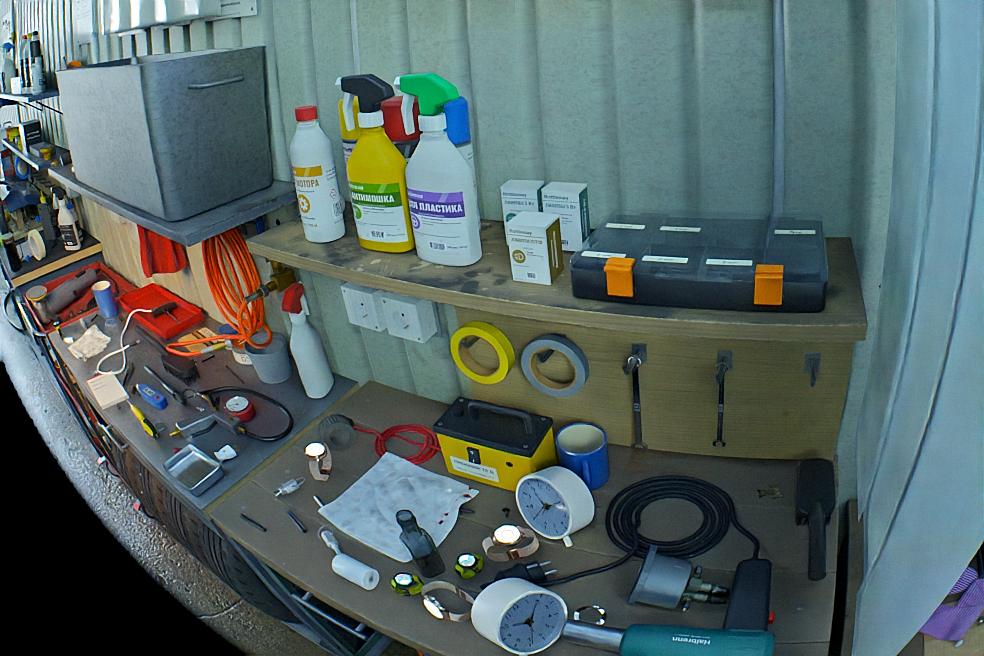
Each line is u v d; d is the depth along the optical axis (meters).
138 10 0.990
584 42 0.822
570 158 0.852
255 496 0.620
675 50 0.792
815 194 0.767
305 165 0.754
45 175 1.635
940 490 0.642
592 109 0.832
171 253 1.154
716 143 0.793
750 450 0.827
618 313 0.599
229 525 0.522
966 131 0.702
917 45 0.706
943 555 0.594
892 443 0.793
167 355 0.922
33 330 0.774
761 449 0.822
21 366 1.141
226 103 0.865
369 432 0.859
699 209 0.822
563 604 0.483
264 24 0.991
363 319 0.956
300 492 0.668
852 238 0.773
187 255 1.224
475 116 0.887
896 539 0.642
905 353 0.768
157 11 0.974
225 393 0.910
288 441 0.822
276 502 0.624
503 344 0.875
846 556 0.682
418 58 0.897
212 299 1.202
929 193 0.734
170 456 0.640
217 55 0.841
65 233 1.290
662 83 0.801
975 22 0.680
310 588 0.462
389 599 0.486
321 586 0.470
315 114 0.777
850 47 0.733
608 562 0.613
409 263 0.722
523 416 0.767
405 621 0.449
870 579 0.601
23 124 1.326
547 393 0.856
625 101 0.818
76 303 1.123
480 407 0.785
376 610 0.456
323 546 0.559
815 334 0.544
